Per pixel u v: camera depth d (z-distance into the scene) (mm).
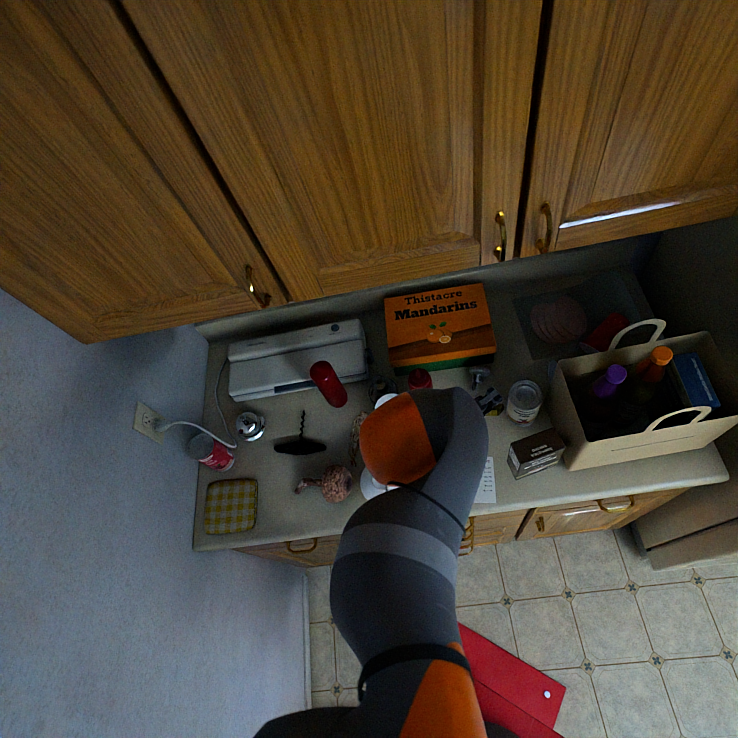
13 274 698
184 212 640
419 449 592
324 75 491
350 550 485
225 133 535
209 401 1349
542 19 482
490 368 1230
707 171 657
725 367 915
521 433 1137
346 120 538
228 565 1331
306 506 1155
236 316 1358
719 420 877
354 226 684
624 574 1743
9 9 418
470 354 1181
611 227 736
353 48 471
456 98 531
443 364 1227
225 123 525
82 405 886
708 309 1057
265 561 1584
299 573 1888
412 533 482
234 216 643
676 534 1408
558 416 1061
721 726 1508
